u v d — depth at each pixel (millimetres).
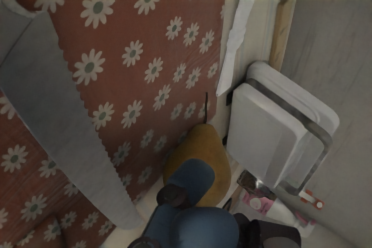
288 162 371
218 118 387
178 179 162
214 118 375
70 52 143
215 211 115
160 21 188
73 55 146
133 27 171
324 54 500
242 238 119
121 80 190
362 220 816
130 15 164
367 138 575
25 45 102
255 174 452
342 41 453
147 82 215
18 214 169
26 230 183
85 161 163
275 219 969
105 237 292
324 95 574
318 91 577
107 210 205
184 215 109
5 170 144
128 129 227
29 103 116
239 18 267
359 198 748
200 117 332
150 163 290
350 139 614
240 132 406
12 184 153
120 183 203
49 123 130
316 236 1006
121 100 201
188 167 167
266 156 395
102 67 169
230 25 275
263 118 346
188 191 160
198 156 267
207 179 167
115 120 207
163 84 234
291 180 925
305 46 515
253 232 116
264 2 310
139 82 207
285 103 336
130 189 284
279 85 346
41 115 124
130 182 276
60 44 135
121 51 175
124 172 257
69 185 201
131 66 190
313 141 367
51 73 119
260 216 1057
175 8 193
